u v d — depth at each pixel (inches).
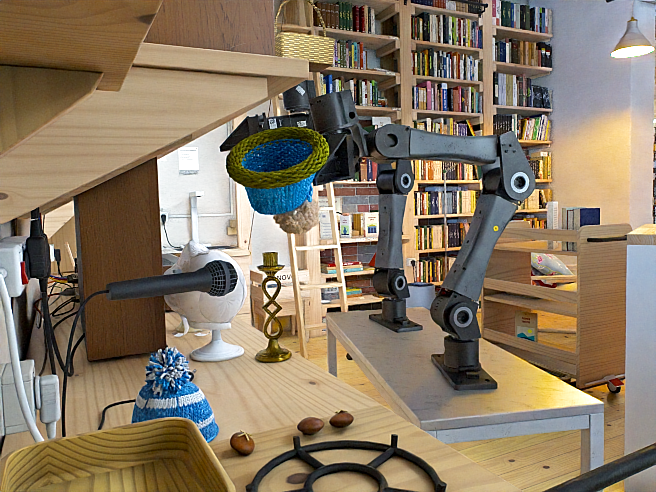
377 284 55.19
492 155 37.94
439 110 187.12
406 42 178.72
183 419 21.69
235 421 29.72
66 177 23.10
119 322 42.22
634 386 74.44
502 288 122.57
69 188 23.18
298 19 162.26
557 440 92.60
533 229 113.53
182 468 20.79
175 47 24.50
